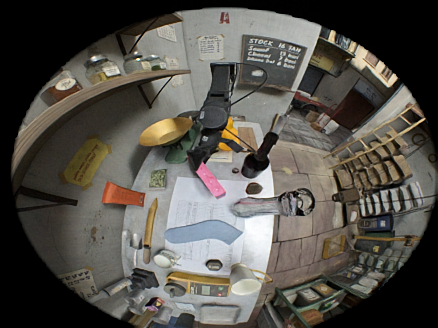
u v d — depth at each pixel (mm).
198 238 275
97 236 141
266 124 1184
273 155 1513
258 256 242
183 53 243
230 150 438
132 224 282
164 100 436
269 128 1250
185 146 445
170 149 438
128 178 354
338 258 544
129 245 228
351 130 2880
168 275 166
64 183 79
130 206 322
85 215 129
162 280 158
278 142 1681
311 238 850
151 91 300
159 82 304
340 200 969
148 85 256
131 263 179
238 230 294
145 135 292
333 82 1106
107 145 218
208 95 193
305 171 1376
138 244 221
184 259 231
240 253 251
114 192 191
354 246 565
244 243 273
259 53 253
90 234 118
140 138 272
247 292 97
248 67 423
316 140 1840
